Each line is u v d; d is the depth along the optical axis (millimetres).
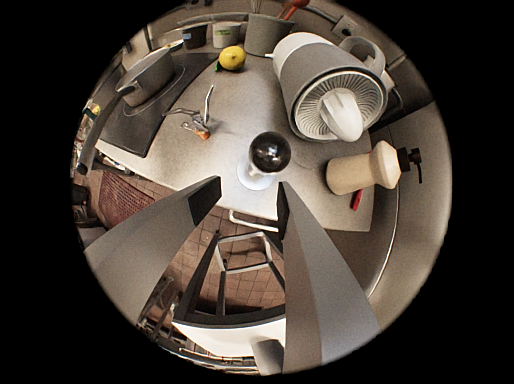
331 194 200
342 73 57
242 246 979
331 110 108
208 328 90
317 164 201
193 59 171
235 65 161
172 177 142
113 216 582
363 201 227
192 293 207
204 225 929
